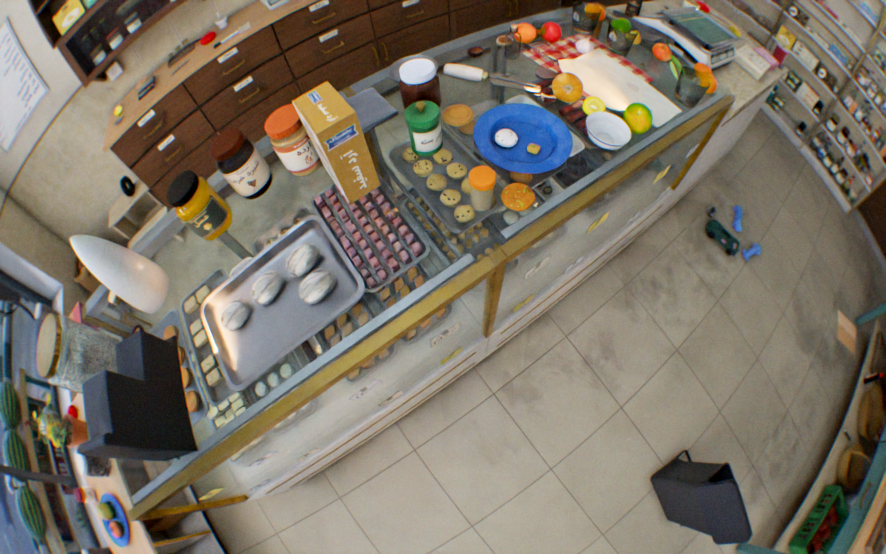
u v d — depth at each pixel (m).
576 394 1.440
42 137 0.767
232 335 0.568
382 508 1.304
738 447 1.282
